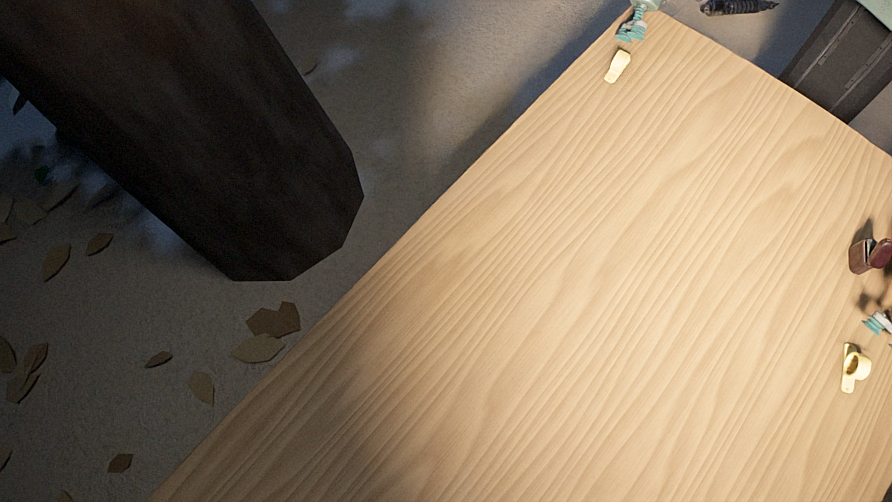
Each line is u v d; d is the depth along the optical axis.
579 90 0.802
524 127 0.779
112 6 0.666
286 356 0.658
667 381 0.612
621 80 0.805
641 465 0.575
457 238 0.710
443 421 0.612
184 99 0.868
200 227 1.218
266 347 1.473
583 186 0.730
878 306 0.625
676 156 0.741
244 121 1.008
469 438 0.602
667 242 0.686
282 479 0.595
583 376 0.622
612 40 0.842
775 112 0.763
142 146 0.892
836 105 1.090
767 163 0.726
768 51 1.815
